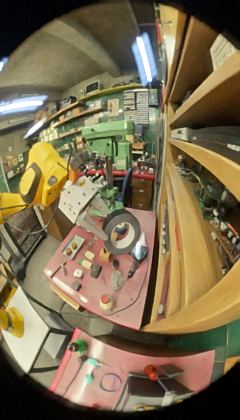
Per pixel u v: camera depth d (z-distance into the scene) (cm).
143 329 34.0
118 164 66.1
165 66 25.0
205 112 14.7
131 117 213.7
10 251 84.2
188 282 12.6
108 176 76.9
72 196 24.7
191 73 15.4
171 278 21.1
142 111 189.2
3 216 19.5
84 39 39.0
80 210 24.5
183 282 13.6
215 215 23.1
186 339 33.2
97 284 47.5
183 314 9.1
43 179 23.7
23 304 29.9
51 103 230.3
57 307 82.0
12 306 23.5
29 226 127.4
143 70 145.3
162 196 82.5
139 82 151.9
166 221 55.1
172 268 23.1
